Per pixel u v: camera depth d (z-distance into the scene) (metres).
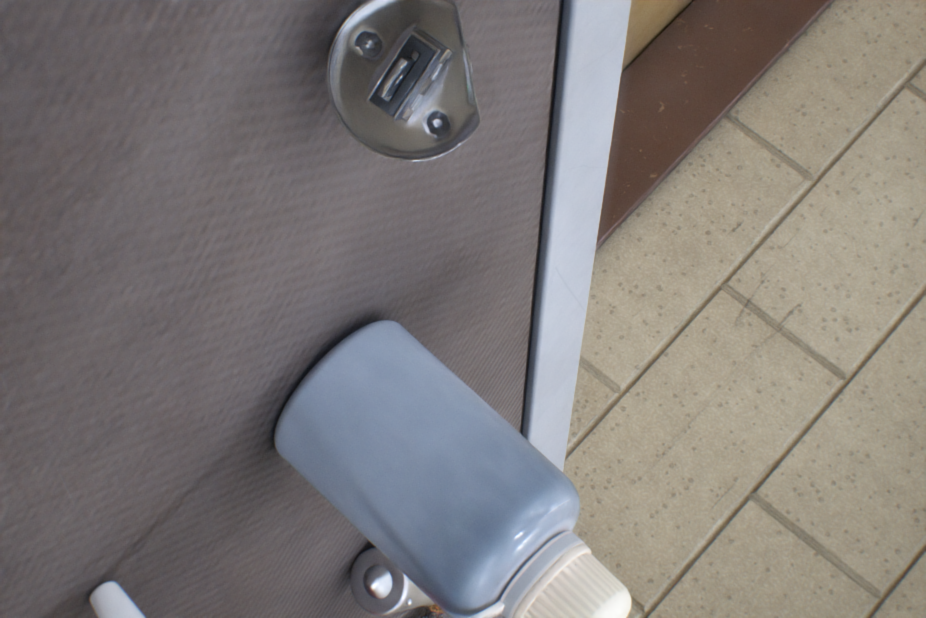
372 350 0.385
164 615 0.408
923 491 2.912
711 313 3.032
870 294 3.049
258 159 0.312
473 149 0.384
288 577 0.459
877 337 3.020
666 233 3.090
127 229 0.292
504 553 0.369
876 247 3.084
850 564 2.862
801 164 3.146
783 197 3.120
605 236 3.065
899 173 3.141
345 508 0.385
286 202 0.331
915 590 2.847
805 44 3.242
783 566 2.861
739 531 2.883
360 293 0.383
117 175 0.280
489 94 0.373
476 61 0.358
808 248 3.082
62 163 0.266
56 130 0.260
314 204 0.340
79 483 0.334
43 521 0.332
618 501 2.900
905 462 2.931
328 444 0.381
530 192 0.426
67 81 0.255
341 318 0.384
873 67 3.225
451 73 0.304
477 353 0.468
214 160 0.301
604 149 0.445
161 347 0.327
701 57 3.205
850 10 3.272
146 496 0.361
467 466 0.374
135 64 0.265
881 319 3.031
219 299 0.333
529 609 0.374
